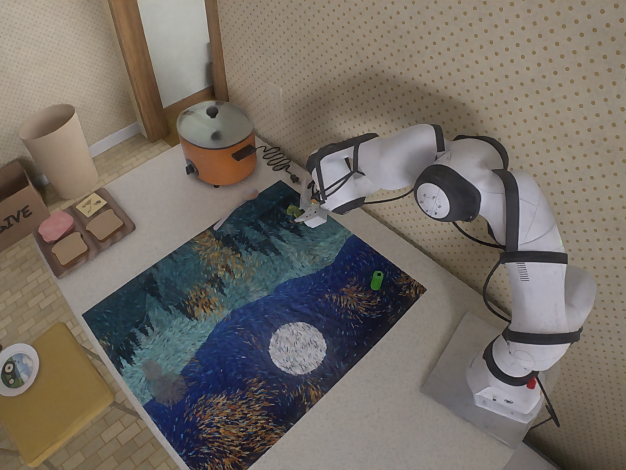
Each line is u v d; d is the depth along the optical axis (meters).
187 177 1.410
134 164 2.560
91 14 2.032
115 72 2.379
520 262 0.649
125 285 1.118
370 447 0.867
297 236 1.253
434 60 0.858
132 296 1.096
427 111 0.956
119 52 2.268
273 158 1.485
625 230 0.729
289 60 1.215
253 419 0.901
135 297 1.095
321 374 0.977
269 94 1.388
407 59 0.909
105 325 1.034
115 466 1.422
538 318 0.641
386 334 1.052
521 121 0.788
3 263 2.019
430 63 0.870
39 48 1.919
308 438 0.878
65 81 2.157
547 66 0.680
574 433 1.179
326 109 1.225
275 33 1.186
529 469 1.166
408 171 0.759
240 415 0.905
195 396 0.928
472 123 0.882
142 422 1.550
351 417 0.912
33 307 1.858
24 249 2.089
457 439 0.877
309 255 1.208
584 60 0.620
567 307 0.652
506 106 0.794
